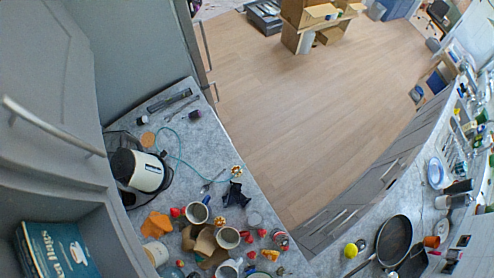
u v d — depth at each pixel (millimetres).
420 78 2040
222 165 762
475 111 790
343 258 620
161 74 825
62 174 169
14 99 103
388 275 479
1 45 66
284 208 1550
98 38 466
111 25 463
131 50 609
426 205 663
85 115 291
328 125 1798
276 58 2072
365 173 1411
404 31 2492
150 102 863
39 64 169
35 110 145
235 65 2036
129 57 630
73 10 316
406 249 569
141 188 621
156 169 664
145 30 573
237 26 2272
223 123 1808
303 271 612
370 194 929
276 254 631
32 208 129
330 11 1430
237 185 728
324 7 1438
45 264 115
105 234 245
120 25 487
